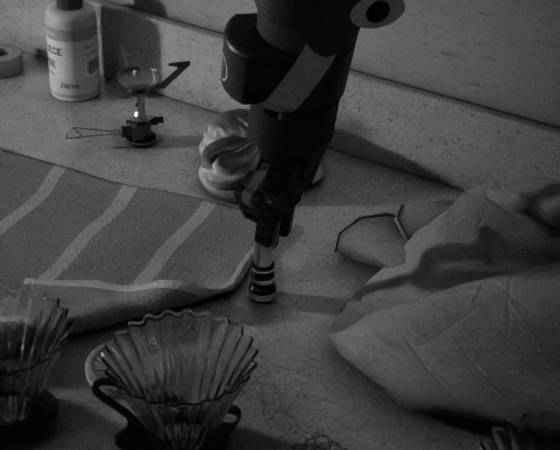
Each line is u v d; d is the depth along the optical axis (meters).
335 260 1.279
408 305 1.081
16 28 1.673
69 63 1.537
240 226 1.320
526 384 0.997
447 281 1.146
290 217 1.164
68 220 1.325
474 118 1.351
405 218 1.240
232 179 1.358
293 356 1.144
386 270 1.215
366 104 1.420
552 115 1.321
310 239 1.311
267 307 1.208
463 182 1.396
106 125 1.516
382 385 1.077
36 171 1.409
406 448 1.044
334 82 1.023
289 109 1.029
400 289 1.174
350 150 1.461
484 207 1.195
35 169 1.412
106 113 1.542
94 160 1.443
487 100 1.355
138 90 1.436
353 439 1.052
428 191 1.399
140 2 1.561
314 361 1.139
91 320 1.155
